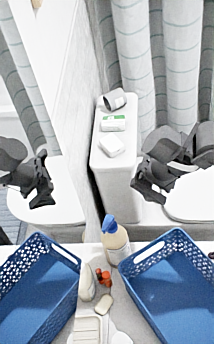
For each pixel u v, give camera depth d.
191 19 1.592
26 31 0.942
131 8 1.559
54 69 1.155
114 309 1.049
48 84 1.088
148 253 1.136
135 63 1.735
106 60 1.850
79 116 1.412
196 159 0.778
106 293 1.072
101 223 1.749
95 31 1.838
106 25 1.760
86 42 1.612
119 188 1.536
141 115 1.958
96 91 1.785
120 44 1.702
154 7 1.701
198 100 2.038
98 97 1.830
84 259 1.155
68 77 1.282
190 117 1.994
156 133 0.804
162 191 1.779
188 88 1.850
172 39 1.671
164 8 1.605
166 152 0.796
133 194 1.563
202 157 0.772
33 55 0.979
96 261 1.145
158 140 0.783
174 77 1.811
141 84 1.823
